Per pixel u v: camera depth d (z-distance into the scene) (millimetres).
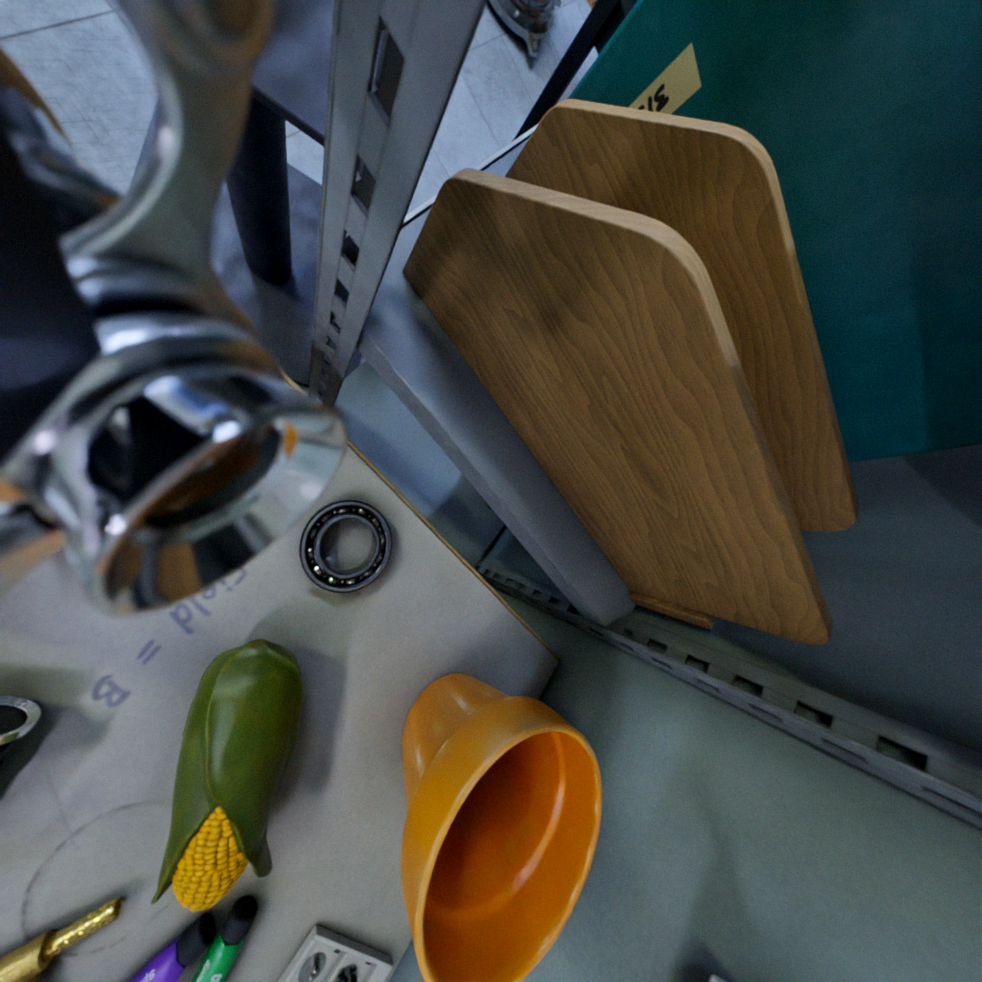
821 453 231
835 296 225
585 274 147
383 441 558
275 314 856
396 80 118
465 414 250
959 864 165
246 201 615
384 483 277
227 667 187
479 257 176
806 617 212
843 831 193
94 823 190
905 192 184
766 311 195
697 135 163
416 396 230
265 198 608
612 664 352
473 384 254
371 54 88
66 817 184
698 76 193
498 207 150
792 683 239
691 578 264
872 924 169
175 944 202
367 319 212
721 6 174
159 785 204
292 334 876
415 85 86
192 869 174
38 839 179
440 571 304
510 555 625
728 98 192
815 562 293
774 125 191
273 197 613
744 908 197
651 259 127
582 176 205
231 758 175
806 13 164
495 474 265
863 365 242
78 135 684
